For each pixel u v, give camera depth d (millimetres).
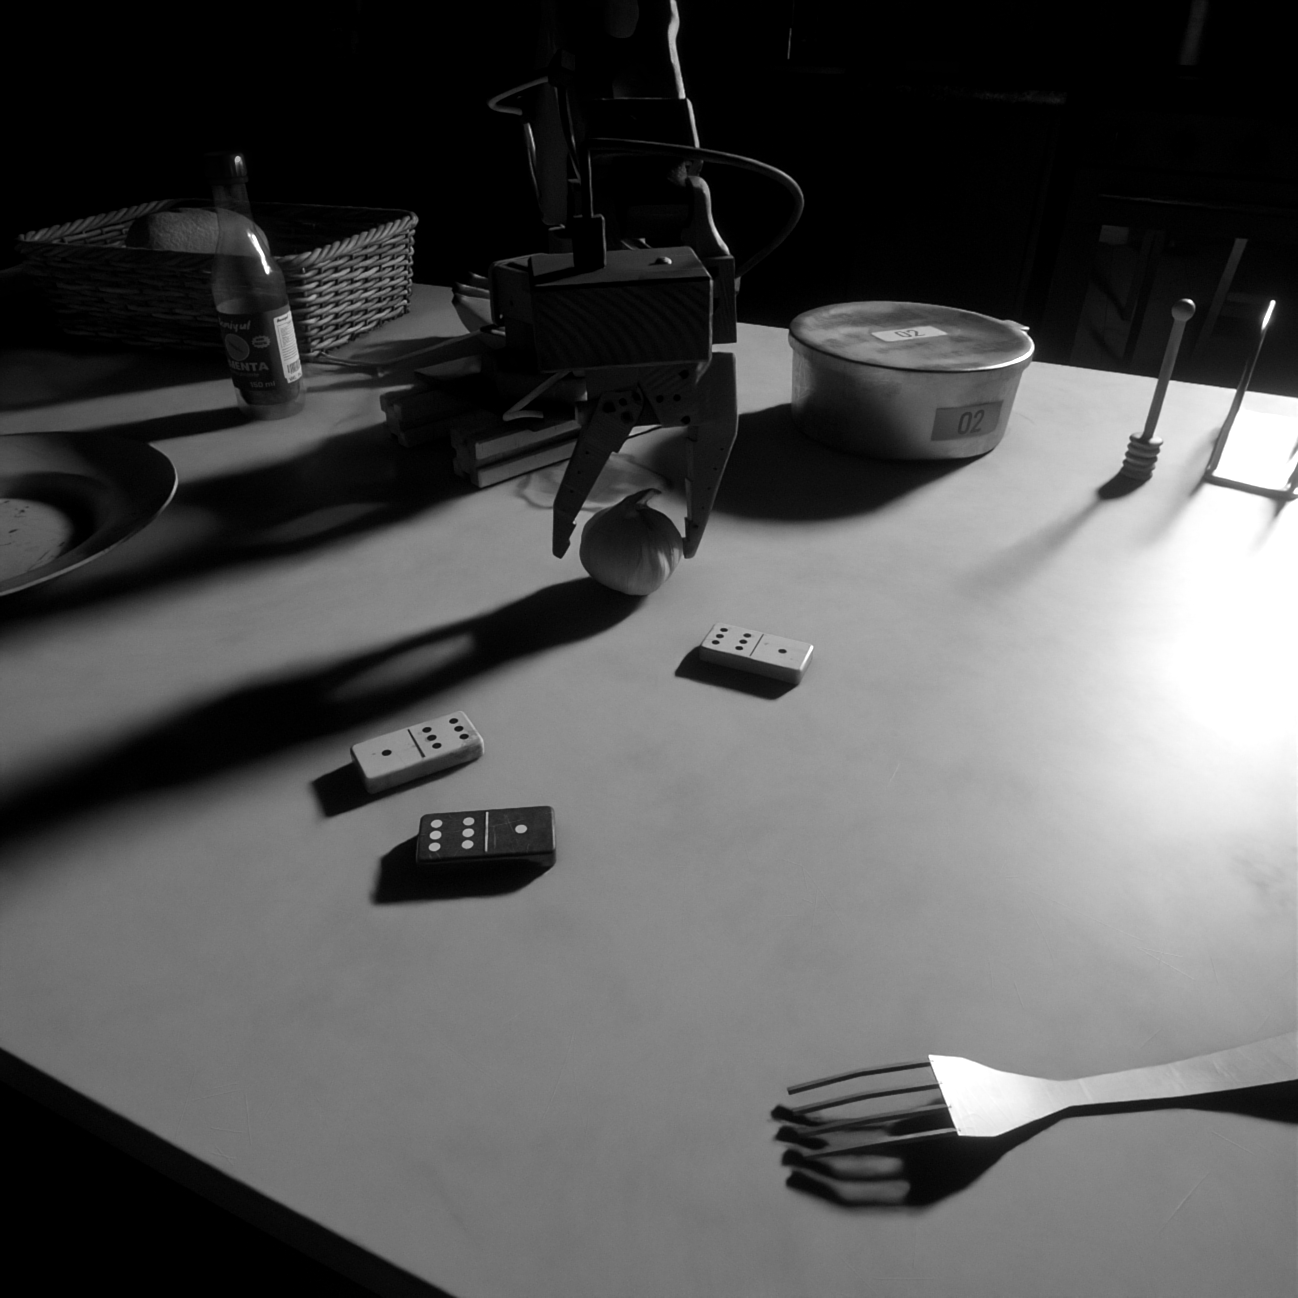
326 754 381
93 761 376
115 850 337
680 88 441
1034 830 349
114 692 414
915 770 376
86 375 765
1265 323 585
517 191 2317
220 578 496
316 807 356
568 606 475
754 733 394
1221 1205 238
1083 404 720
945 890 325
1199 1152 249
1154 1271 225
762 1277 225
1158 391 580
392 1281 227
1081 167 1792
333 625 459
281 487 588
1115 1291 221
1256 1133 253
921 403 594
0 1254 506
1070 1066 270
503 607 474
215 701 409
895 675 428
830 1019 283
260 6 2528
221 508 564
